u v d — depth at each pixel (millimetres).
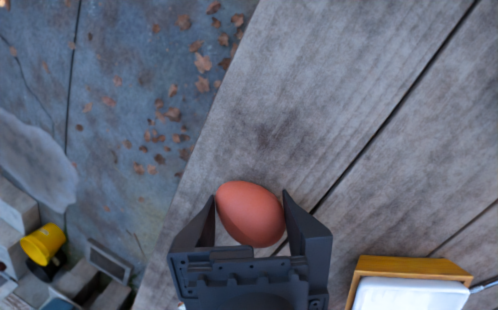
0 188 1828
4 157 1778
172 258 172
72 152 1502
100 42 1101
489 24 149
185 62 1046
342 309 329
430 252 250
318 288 189
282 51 202
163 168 1348
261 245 233
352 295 260
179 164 1305
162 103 1163
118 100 1225
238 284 156
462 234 230
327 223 268
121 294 2005
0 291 1952
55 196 1788
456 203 217
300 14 185
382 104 199
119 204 1596
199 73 1053
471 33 155
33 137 1551
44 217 2006
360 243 269
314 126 224
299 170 248
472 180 203
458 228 228
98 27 1068
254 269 158
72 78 1240
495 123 177
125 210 1606
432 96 184
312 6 180
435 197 221
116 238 1795
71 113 1354
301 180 253
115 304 1920
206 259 172
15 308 1924
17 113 1496
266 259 156
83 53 1152
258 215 223
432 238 242
